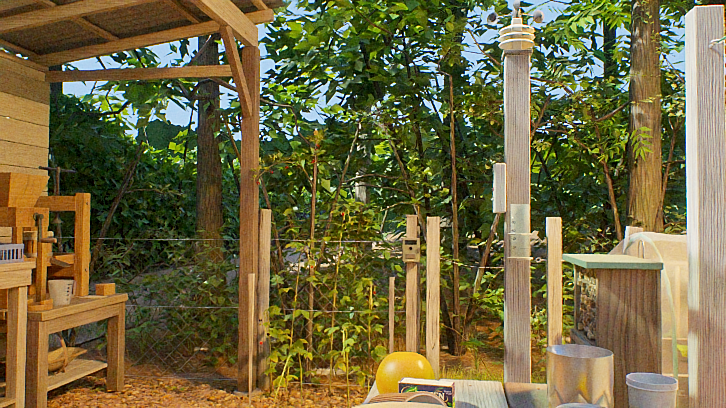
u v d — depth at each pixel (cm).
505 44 159.6
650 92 476.0
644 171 475.4
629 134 488.6
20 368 299.5
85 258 376.5
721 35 129.5
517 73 154.6
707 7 130.1
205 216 631.4
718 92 129.2
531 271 595.7
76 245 374.5
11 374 297.5
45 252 342.4
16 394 296.8
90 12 336.6
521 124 154.1
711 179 128.8
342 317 402.5
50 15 338.6
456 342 471.8
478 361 434.3
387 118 552.6
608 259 104.2
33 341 309.2
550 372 86.0
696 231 129.2
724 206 128.2
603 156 479.4
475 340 427.3
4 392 316.8
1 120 368.4
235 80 363.5
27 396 308.6
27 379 308.9
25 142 389.0
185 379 413.4
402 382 96.0
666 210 553.7
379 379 104.8
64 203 376.6
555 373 84.9
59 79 405.3
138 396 371.0
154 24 393.3
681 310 466.3
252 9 392.0
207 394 371.7
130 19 379.6
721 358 127.3
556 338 349.9
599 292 99.9
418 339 377.4
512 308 152.9
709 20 129.9
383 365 105.6
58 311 321.1
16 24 341.5
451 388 93.5
